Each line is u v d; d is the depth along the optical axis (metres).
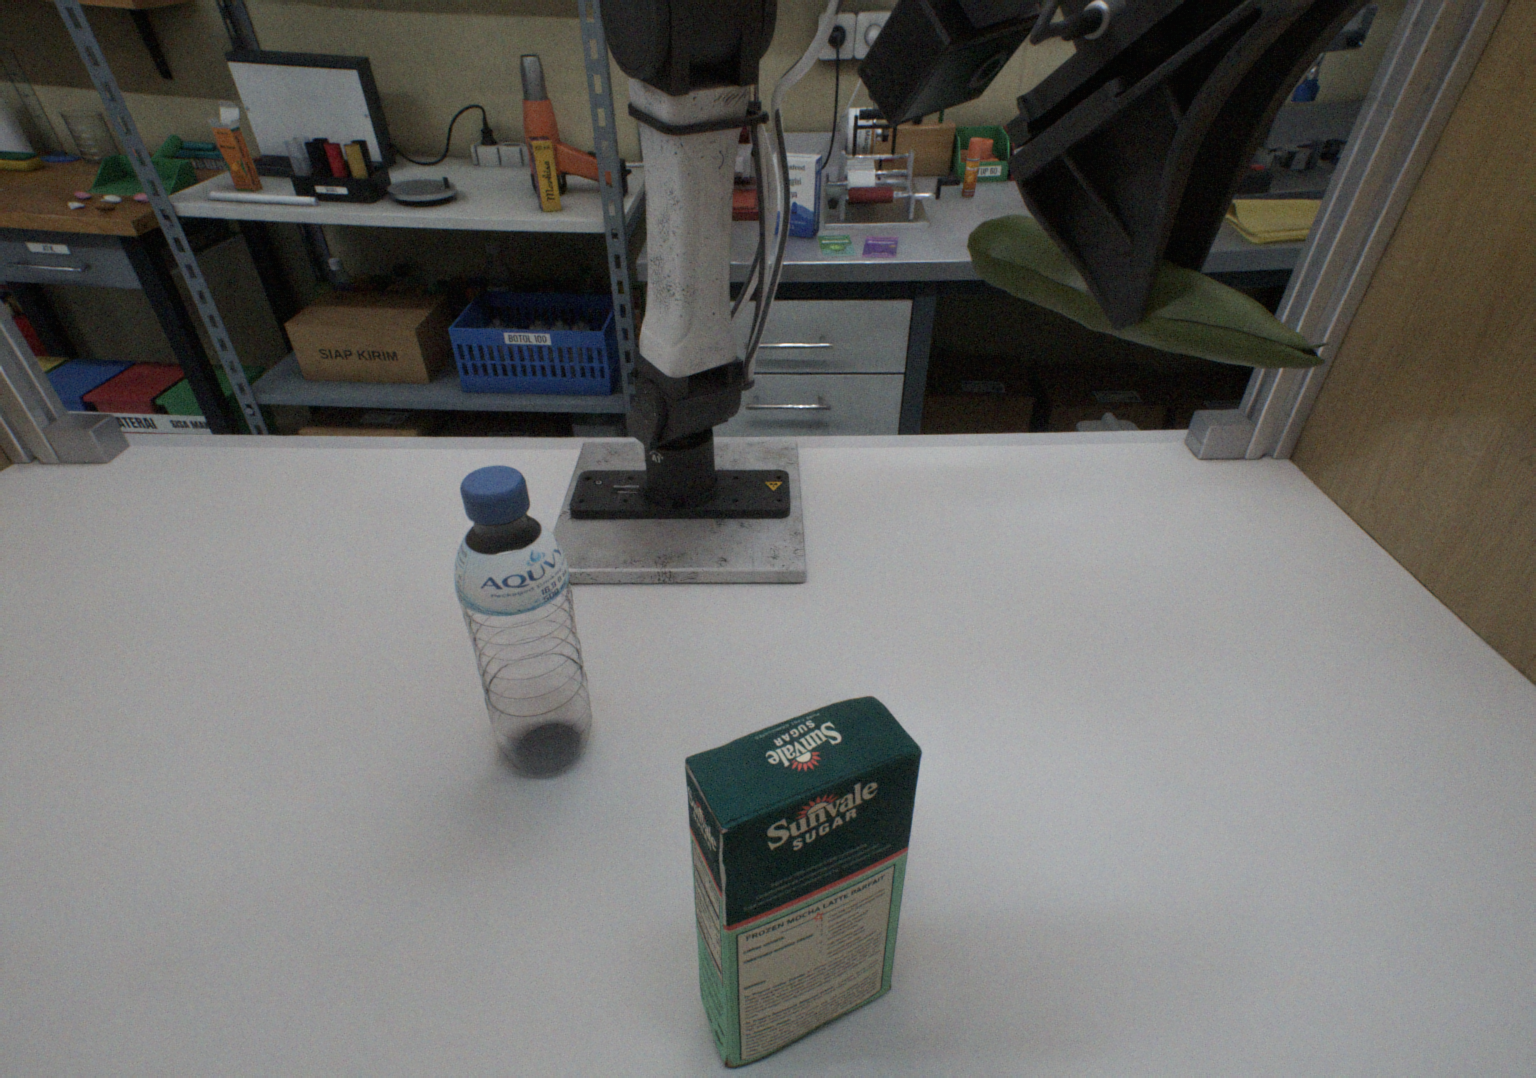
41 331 2.438
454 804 0.554
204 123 2.172
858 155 1.756
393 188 1.828
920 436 0.940
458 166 2.088
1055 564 0.746
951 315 2.319
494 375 1.997
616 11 0.546
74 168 2.120
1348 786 0.562
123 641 0.687
